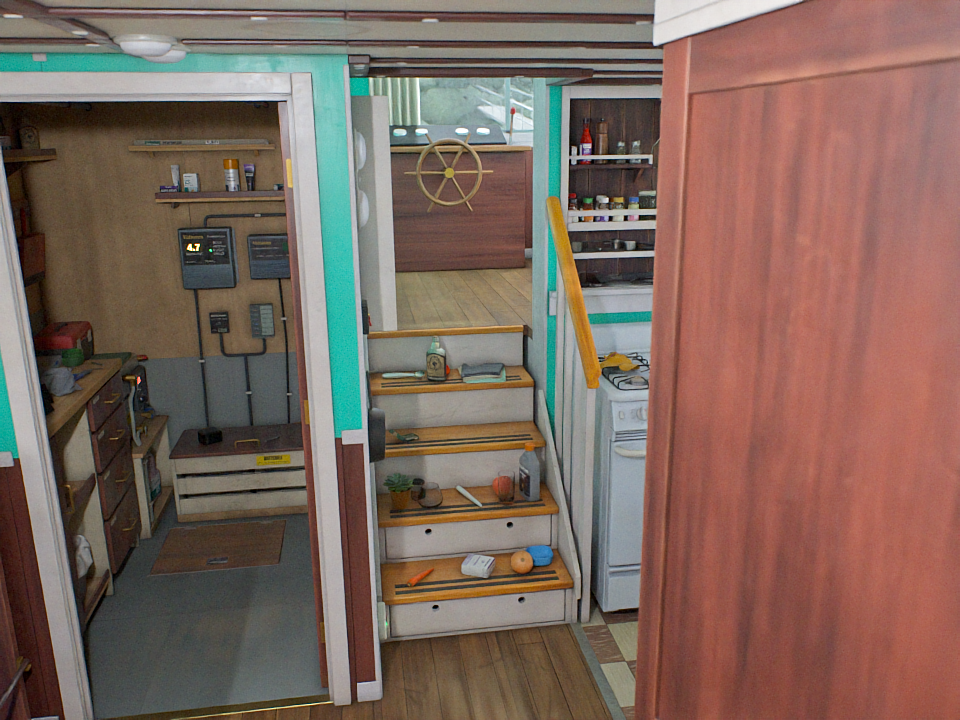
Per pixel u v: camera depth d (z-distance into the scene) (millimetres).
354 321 2345
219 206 3970
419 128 5301
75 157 3813
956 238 570
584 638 2993
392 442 3360
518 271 5212
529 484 3215
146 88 2090
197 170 3911
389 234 2582
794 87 766
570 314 2987
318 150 2207
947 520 593
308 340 2337
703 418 1012
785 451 818
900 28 605
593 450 2912
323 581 2555
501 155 5132
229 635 3038
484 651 2928
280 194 3866
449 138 4924
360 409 2416
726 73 885
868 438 681
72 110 3759
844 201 697
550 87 3145
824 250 731
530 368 3710
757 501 882
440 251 5230
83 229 3900
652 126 3389
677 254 1046
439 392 3500
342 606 2562
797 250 776
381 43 1857
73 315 3996
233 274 3985
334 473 2442
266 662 2879
